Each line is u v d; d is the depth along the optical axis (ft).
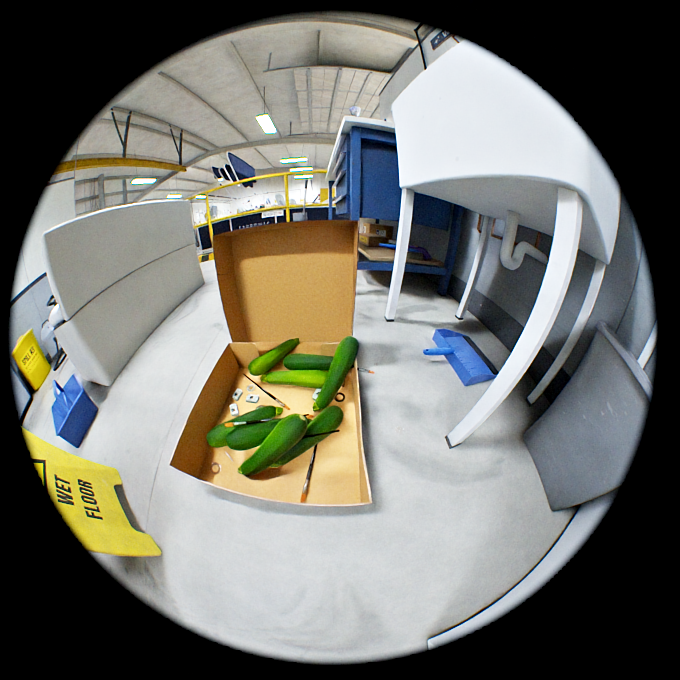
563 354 0.759
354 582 0.368
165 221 2.187
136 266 1.731
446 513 0.658
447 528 0.567
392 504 0.790
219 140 11.138
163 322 2.561
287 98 6.019
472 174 0.541
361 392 1.536
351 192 2.083
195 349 1.961
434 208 2.338
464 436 0.936
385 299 3.012
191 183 21.599
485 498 0.643
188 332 2.272
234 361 1.628
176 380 1.530
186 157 11.532
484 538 0.393
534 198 0.358
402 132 0.908
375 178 2.060
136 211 1.348
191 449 0.842
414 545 0.530
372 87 3.909
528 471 0.640
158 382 1.467
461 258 2.747
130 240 1.443
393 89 1.951
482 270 2.277
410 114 0.662
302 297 1.734
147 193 12.990
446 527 0.575
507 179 0.368
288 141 14.518
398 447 1.117
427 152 0.785
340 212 2.970
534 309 0.459
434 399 1.427
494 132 0.231
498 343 2.035
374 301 2.939
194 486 0.761
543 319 0.414
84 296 0.753
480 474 0.808
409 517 0.698
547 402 1.085
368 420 1.316
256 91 4.094
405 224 1.617
